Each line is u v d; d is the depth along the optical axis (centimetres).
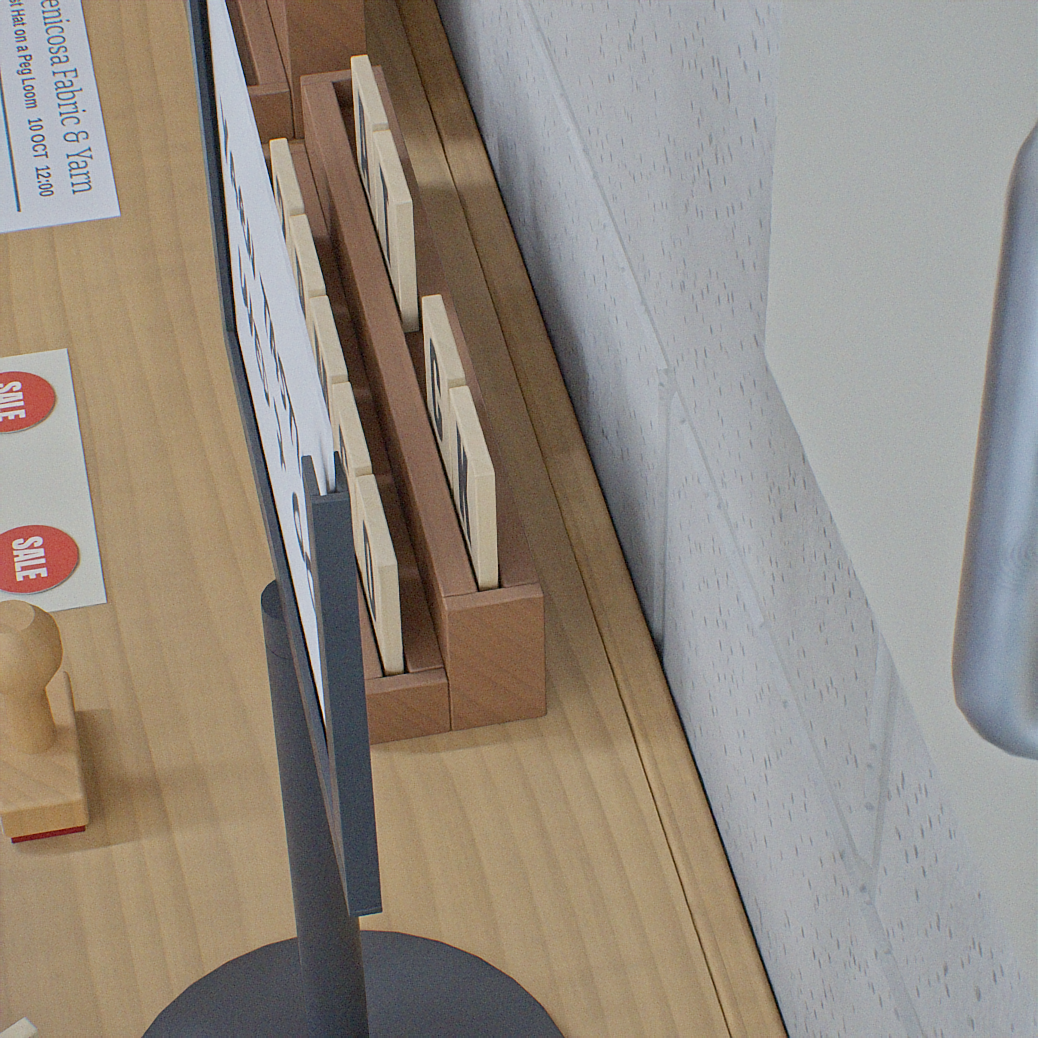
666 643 93.3
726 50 72.6
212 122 69.6
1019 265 18.5
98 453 101.7
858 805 71.6
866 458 34.2
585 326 99.1
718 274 77.5
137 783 90.9
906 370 32.0
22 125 115.4
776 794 80.7
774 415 73.8
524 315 106.7
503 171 111.3
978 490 19.9
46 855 88.8
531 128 103.4
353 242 101.2
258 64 114.1
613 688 93.4
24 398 103.6
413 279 98.0
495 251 109.4
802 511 72.5
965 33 28.1
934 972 66.7
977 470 19.9
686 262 81.3
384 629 89.9
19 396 103.7
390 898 87.4
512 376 104.3
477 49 112.8
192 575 97.4
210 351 105.5
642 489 93.5
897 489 33.1
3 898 87.7
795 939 81.1
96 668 94.4
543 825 89.4
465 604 88.6
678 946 86.0
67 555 97.9
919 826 66.1
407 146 114.1
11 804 88.0
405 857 88.6
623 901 87.2
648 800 90.0
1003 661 20.8
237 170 64.6
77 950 86.2
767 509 76.2
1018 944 31.2
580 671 93.9
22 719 88.4
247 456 101.5
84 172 113.2
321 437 53.7
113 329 106.5
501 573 89.6
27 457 101.6
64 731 90.0
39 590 96.8
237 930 86.7
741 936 86.2
